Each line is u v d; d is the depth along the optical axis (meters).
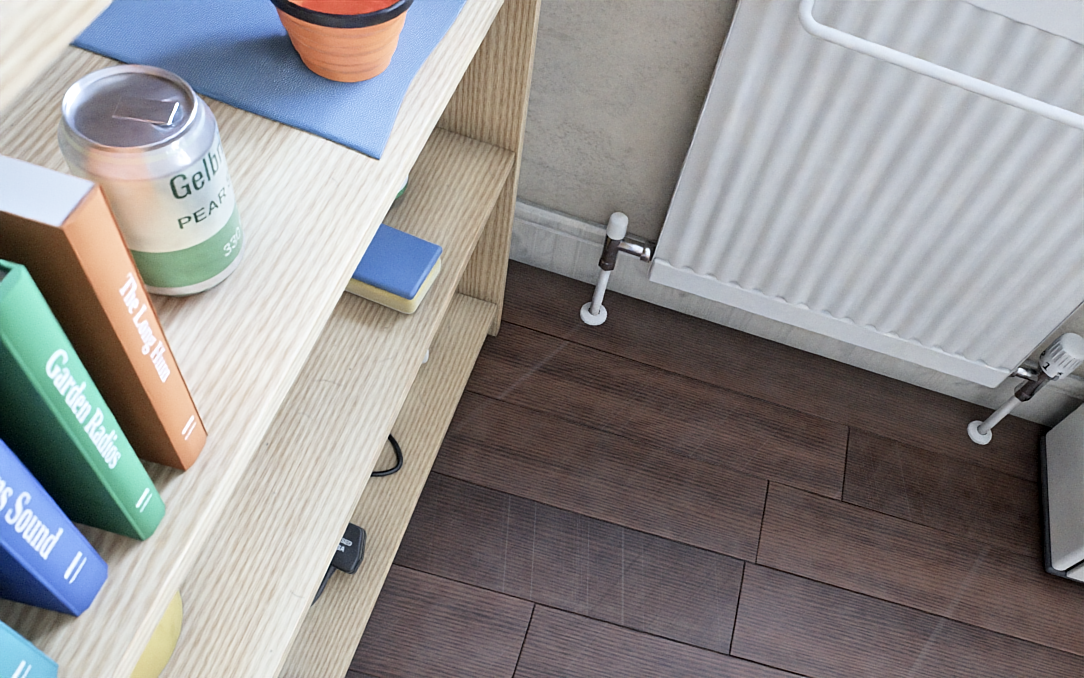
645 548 1.212
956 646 1.250
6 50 0.208
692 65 1.078
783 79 0.949
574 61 1.105
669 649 1.147
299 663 0.956
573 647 1.118
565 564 1.173
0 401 0.328
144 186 0.424
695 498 1.272
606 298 1.421
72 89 0.420
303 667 0.955
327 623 0.984
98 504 0.401
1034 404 1.467
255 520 0.731
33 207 0.301
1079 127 0.830
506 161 1.008
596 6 1.037
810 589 1.241
